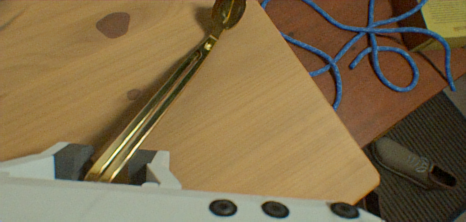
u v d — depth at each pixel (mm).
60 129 151
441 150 1064
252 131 165
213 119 164
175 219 70
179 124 161
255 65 178
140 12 177
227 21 173
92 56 165
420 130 1076
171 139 158
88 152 127
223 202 78
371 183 167
